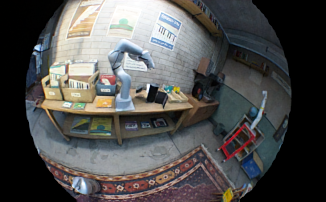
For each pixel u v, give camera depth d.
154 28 0.676
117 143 0.888
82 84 0.490
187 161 0.869
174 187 0.462
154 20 0.614
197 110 1.178
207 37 0.980
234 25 0.775
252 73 0.859
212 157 0.924
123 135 0.853
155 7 0.498
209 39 1.019
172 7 0.538
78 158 0.361
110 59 0.415
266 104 0.470
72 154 0.335
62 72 0.319
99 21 0.375
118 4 0.330
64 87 0.330
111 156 0.674
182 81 1.310
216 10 0.709
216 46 1.179
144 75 0.978
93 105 0.514
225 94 1.680
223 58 1.508
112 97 0.707
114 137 0.775
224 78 1.555
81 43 0.409
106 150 0.715
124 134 0.872
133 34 0.642
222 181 0.363
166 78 1.143
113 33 0.541
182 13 0.622
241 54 0.977
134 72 0.901
